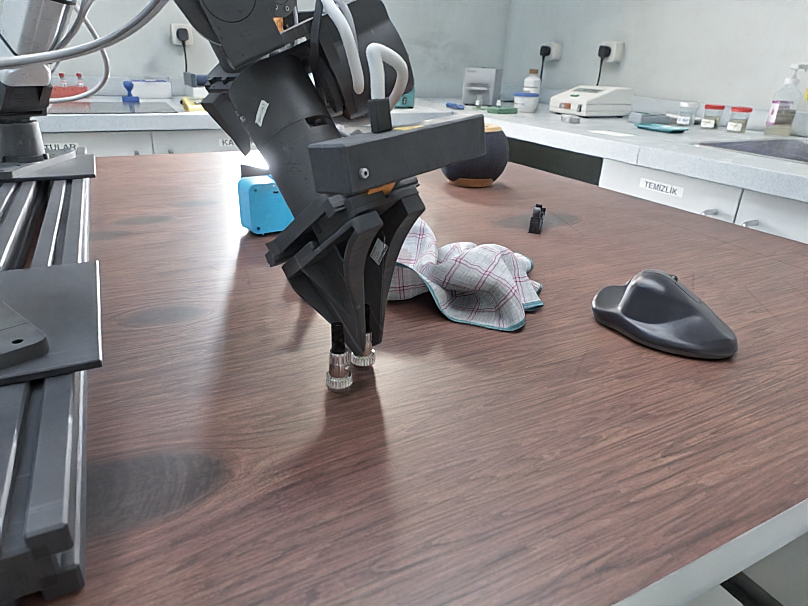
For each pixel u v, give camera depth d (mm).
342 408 381
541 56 2309
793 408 401
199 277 591
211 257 650
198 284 573
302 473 320
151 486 306
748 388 424
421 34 2306
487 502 304
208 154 1296
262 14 329
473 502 304
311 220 351
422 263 543
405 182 377
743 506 308
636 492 316
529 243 745
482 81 2007
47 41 752
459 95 2493
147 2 1843
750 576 1122
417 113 1722
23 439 288
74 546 248
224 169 1138
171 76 1955
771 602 1154
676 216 910
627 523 294
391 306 540
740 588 1214
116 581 251
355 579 256
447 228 797
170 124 1424
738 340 499
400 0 2214
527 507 302
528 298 537
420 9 2264
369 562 265
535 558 271
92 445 336
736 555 298
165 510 291
